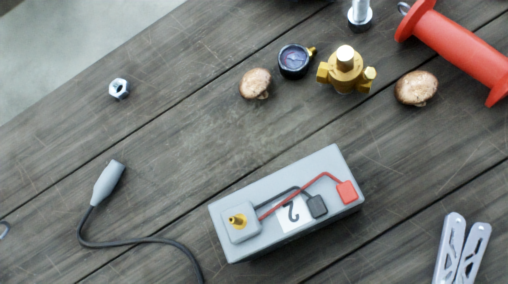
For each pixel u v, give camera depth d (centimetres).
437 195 43.1
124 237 50.9
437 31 43.0
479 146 43.4
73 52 173.1
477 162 43.0
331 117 48.4
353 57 41.0
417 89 43.3
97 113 57.2
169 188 51.2
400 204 43.8
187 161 51.6
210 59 54.9
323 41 51.4
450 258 40.0
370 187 45.1
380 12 50.5
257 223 36.6
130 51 58.7
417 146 45.0
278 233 36.9
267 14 54.6
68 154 56.5
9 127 60.5
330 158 37.6
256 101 51.5
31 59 178.1
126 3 173.1
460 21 47.7
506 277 39.6
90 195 53.8
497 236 40.7
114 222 51.8
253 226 36.5
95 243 51.1
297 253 45.1
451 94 45.6
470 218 41.8
